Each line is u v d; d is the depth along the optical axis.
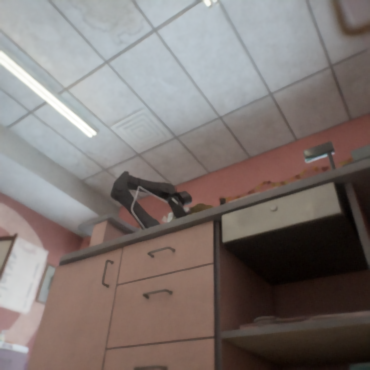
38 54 3.343
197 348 0.954
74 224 5.278
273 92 3.573
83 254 1.458
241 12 2.925
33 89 3.563
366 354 1.017
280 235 1.013
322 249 1.072
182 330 1.011
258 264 1.184
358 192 1.015
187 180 4.839
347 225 0.950
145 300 1.154
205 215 1.171
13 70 3.397
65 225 5.317
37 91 3.584
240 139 4.136
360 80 3.401
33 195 4.684
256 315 1.201
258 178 4.150
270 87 3.518
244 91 3.569
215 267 1.078
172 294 1.102
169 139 4.169
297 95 3.579
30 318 4.461
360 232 0.887
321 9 2.870
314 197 0.976
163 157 4.463
